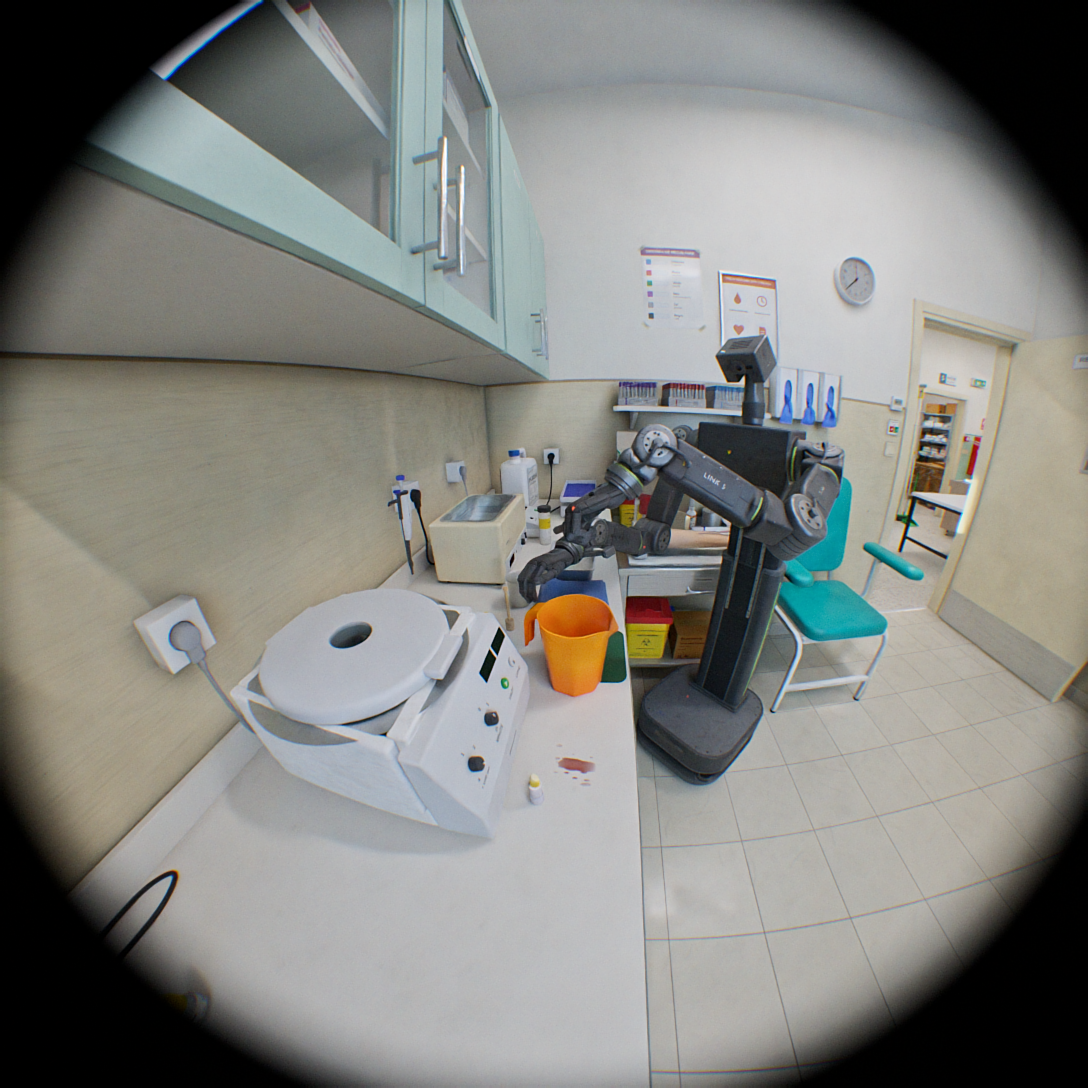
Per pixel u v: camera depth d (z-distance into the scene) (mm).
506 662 460
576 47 735
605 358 1485
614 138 1049
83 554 188
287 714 260
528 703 523
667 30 629
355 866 251
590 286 1367
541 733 463
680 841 849
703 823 896
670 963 503
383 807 306
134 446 238
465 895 238
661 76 848
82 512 187
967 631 1378
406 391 898
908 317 1104
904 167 808
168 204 82
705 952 513
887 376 1245
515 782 382
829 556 1469
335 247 189
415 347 562
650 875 753
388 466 839
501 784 339
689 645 1438
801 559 1498
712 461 477
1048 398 844
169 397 273
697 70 788
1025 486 1025
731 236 1166
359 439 709
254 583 430
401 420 887
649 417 1556
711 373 1434
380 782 275
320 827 286
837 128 817
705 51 692
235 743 335
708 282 1275
